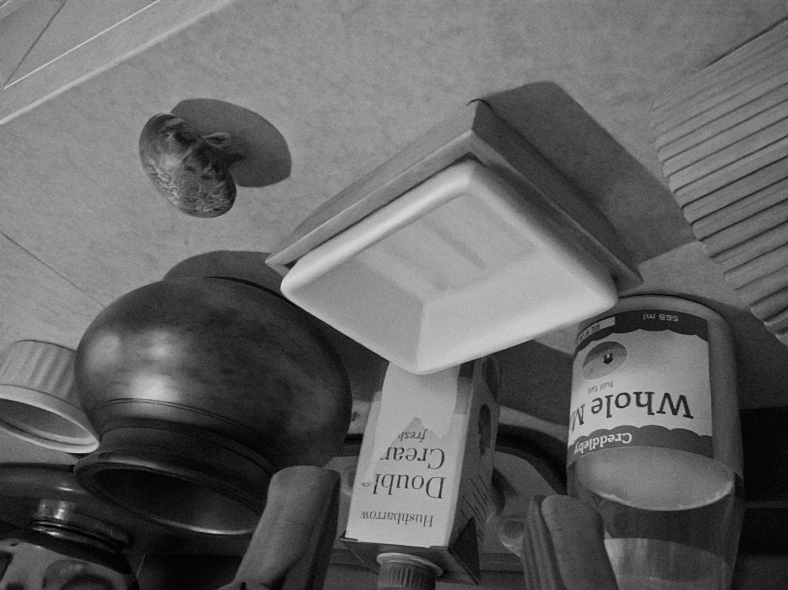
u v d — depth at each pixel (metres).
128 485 0.403
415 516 0.343
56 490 0.738
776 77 0.189
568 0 0.237
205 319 0.348
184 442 0.347
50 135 0.340
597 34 0.245
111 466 0.343
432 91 0.277
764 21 0.230
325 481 0.143
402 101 0.284
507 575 0.728
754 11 0.228
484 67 0.264
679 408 0.309
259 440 0.357
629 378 0.323
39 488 0.744
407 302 0.347
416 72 0.271
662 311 0.337
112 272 0.429
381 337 0.342
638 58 0.249
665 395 0.313
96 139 0.336
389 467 0.362
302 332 0.370
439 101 0.280
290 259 0.320
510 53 0.257
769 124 0.184
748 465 0.389
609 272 0.284
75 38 0.405
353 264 0.332
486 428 0.389
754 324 0.353
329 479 0.145
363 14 0.256
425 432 0.367
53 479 0.739
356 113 0.293
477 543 0.368
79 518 0.775
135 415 0.354
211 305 0.354
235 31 0.272
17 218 0.402
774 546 0.565
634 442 0.305
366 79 0.278
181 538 0.811
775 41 0.196
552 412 0.464
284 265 0.326
